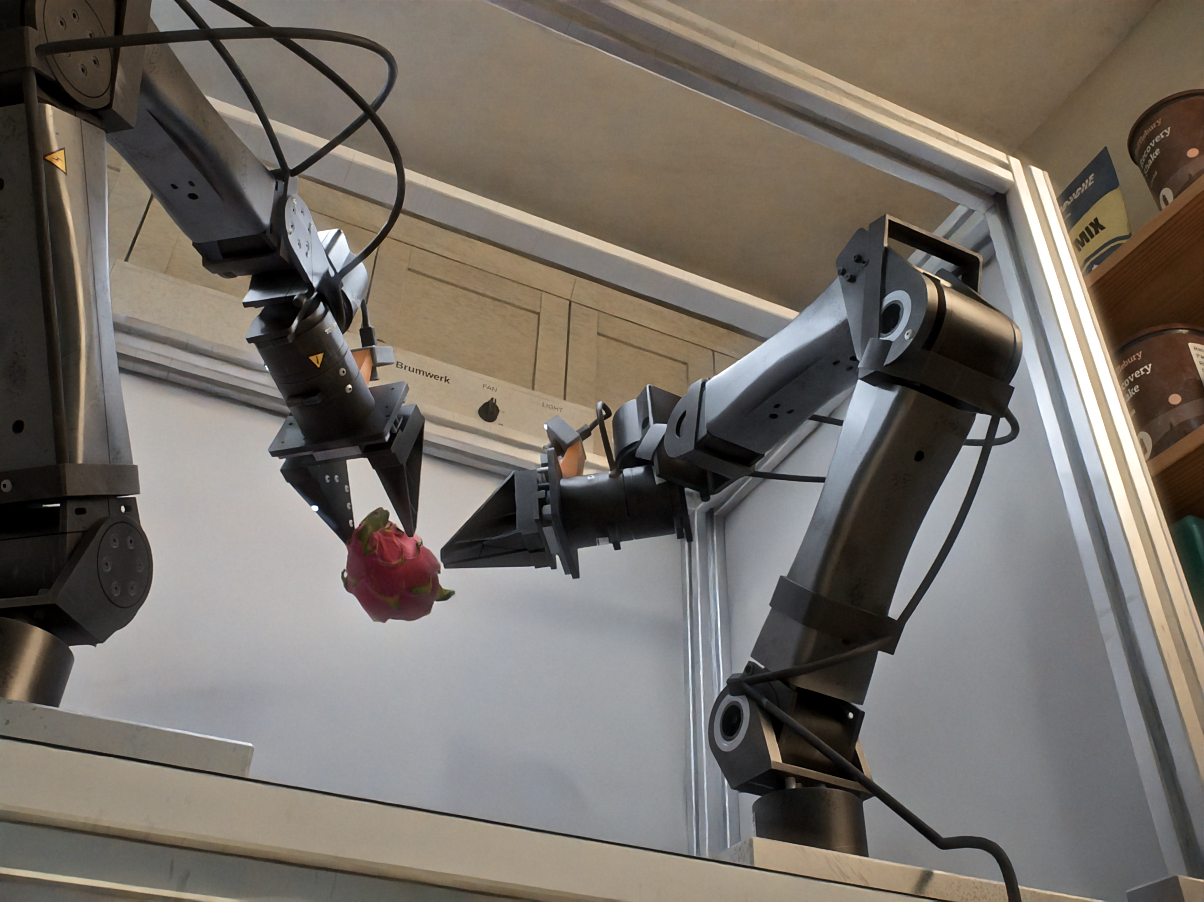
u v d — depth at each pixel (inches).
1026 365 37.27
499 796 43.26
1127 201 70.77
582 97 80.13
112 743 16.35
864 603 27.19
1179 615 28.43
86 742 16.21
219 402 47.64
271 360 33.34
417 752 42.83
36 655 19.64
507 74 78.76
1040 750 32.01
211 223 29.87
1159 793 26.22
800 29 75.53
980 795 33.65
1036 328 35.19
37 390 21.54
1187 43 69.94
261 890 16.04
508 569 49.26
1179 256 58.09
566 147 83.61
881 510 27.04
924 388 27.21
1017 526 35.48
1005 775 32.96
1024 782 32.22
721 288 44.81
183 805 15.85
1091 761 30.26
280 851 16.11
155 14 75.63
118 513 22.43
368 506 47.96
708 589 51.46
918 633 38.46
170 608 41.80
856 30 75.51
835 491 27.31
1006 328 26.99
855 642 26.87
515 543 37.22
